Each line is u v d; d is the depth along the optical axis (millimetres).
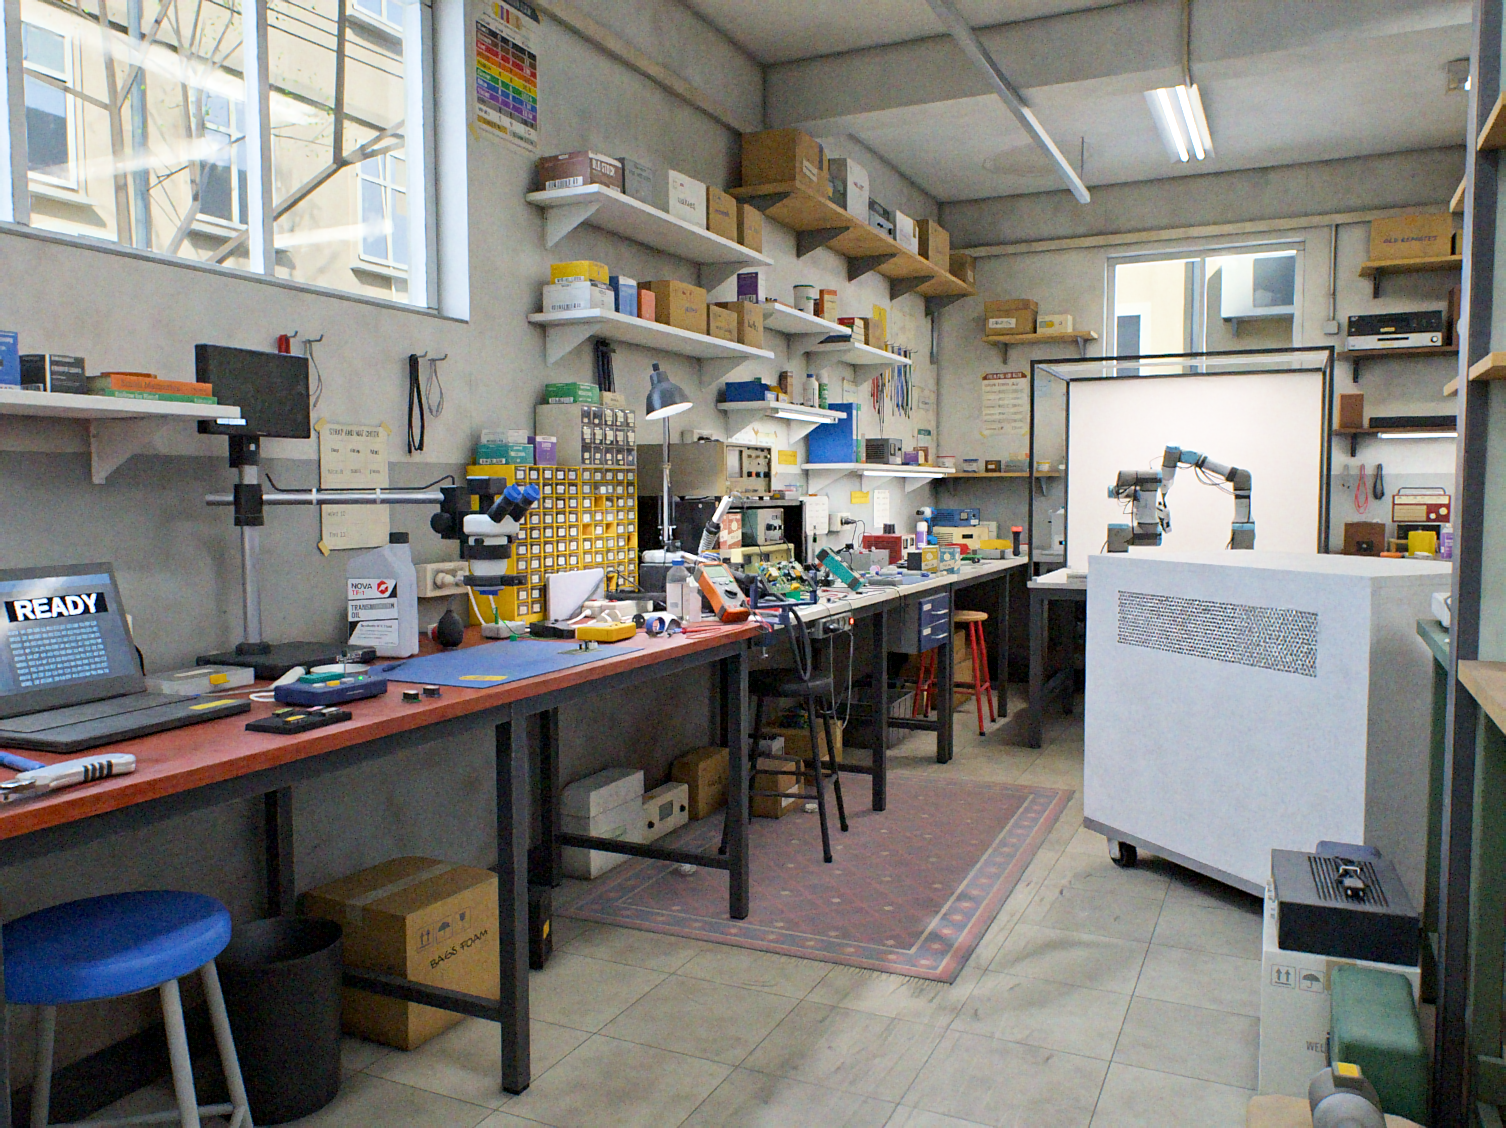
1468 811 1900
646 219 3442
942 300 6580
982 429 6779
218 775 1508
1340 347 5963
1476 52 1852
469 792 3063
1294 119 5278
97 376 1920
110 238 10669
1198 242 6220
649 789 3919
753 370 4577
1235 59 3884
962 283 6242
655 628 2928
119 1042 2161
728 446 3565
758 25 4187
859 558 4996
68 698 1798
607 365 3580
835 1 3984
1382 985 1916
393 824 2806
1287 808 2829
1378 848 2657
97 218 10889
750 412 4344
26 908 1996
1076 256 6494
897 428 6223
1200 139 5416
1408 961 2015
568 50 3385
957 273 6367
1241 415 5459
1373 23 3693
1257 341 9488
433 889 2483
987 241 6701
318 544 2569
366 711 1847
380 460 2729
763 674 3684
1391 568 2833
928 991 2617
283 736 1661
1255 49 3841
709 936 2931
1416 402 5833
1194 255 6325
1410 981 2000
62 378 1859
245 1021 2048
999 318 6482
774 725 4568
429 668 2272
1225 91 4902
